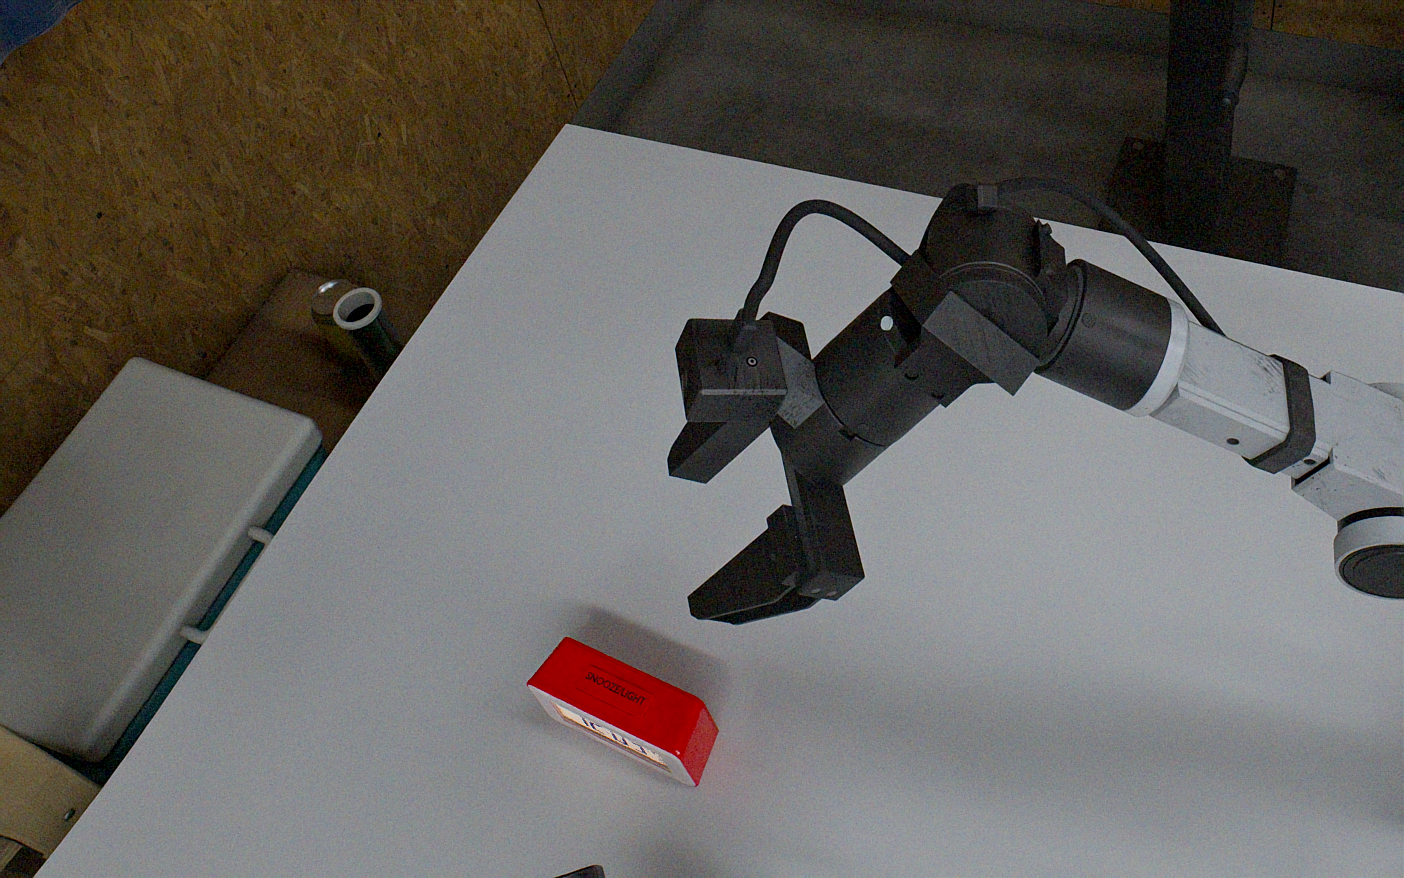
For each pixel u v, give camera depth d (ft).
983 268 1.971
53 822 3.346
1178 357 2.060
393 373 4.110
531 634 3.468
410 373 4.107
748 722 3.271
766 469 3.789
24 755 3.228
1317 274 7.553
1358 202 7.917
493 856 3.044
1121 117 8.552
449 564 3.627
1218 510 3.609
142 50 5.200
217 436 4.368
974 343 1.962
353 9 6.335
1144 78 8.801
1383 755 3.105
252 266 5.941
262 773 3.201
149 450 4.333
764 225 4.453
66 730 3.637
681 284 4.295
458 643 3.456
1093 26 8.931
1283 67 8.651
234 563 4.110
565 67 8.137
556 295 4.296
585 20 8.267
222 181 5.704
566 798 3.146
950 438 3.823
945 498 3.688
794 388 2.048
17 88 4.662
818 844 3.045
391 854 3.050
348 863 3.036
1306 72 8.619
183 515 4.146
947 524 3.631
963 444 3.806
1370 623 3.351
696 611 2.183
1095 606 3.437
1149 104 8.622
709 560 3.598
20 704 3.701
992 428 3.838
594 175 4.674
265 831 3.096
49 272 4.888
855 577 2.058
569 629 3.474
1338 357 3.937
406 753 3.237
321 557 3.655
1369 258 7.612
